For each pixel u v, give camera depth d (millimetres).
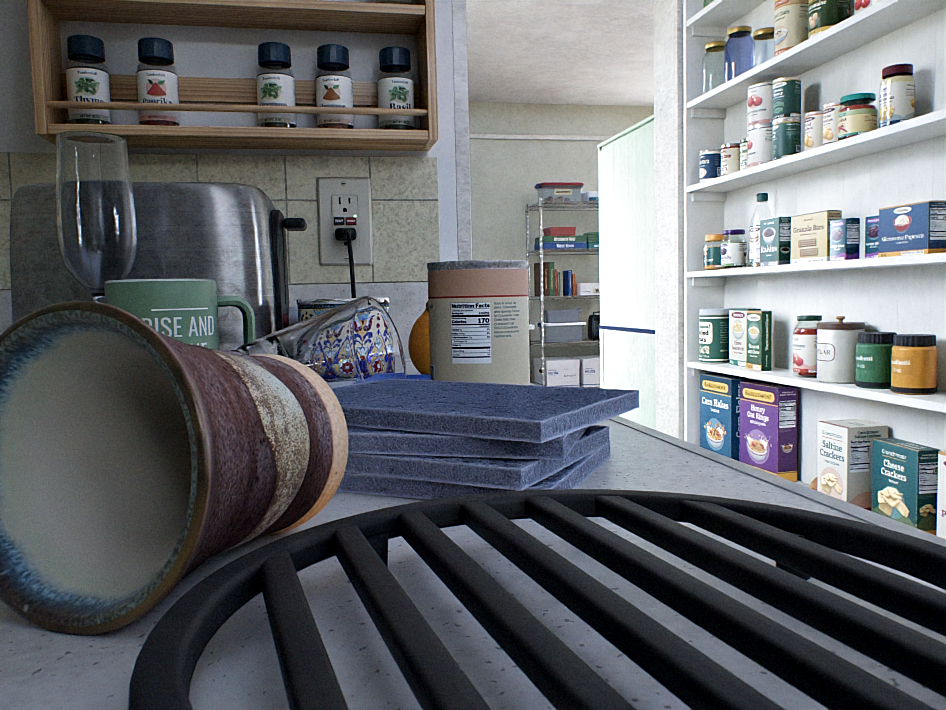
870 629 143
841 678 125
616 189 3609
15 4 938
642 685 159
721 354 2612
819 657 132
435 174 1044
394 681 163
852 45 2006
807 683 130
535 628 146
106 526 227
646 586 176
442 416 309
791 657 134
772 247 2235
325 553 208
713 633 154
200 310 589
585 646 177
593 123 7326
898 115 1793
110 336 202
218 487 188
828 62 2145
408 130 964
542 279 6828
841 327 1980
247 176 997
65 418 225
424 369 762
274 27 989
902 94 1787
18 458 215
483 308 493
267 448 217
